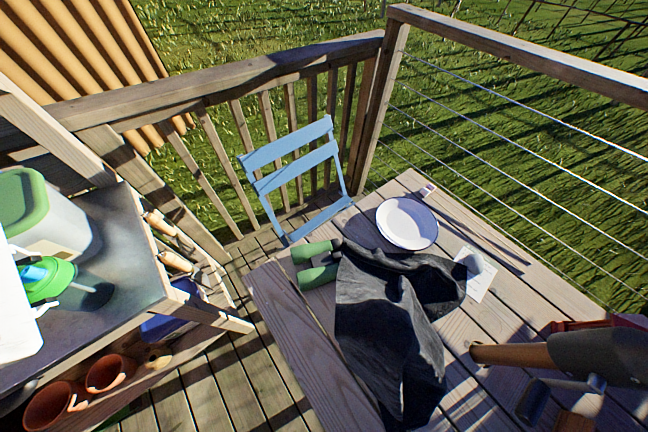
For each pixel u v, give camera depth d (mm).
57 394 699
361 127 1234
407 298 408
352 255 583
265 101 770
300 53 738
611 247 1558
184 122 2053
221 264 1279
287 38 3650
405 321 323
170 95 560
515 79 3095
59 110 487
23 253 301
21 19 1098
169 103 571
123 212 523
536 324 520
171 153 1914
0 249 271
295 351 467
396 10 766
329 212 971
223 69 642
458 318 520
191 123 2088
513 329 512
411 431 400
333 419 407
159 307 467
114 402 731
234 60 3078
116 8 1363
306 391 429
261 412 934
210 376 997
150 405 931
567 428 395
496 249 626
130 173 637
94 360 794
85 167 513
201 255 1010
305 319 504
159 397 947
